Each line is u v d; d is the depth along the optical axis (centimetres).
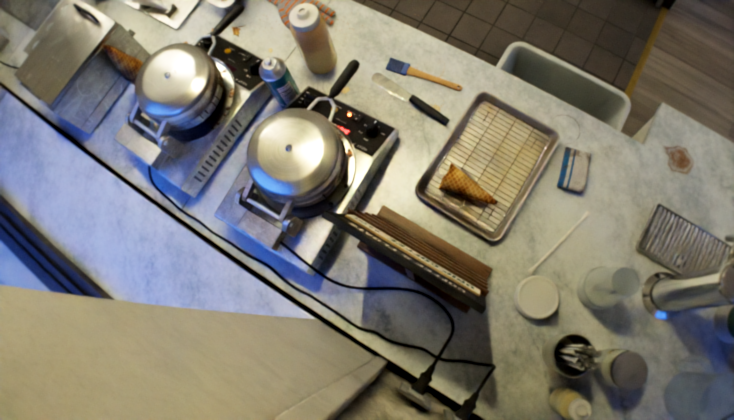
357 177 112.6
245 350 49.3
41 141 136.3
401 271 113.7
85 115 131.2
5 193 133.4
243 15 141.6
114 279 121.0
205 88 111.6
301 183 100.7
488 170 118.8
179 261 119.9
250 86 123.7
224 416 30.4
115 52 118.2
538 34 226.8
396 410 73.2
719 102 205.4
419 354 109.8
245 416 32.5
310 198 103.3
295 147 102.5
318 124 103.7
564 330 106.6
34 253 119.9
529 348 106.7
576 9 228.0
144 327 36.8
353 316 114.1
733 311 95.0
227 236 123.6
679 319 103.1
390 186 121.3
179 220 149.2
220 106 122.6
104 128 138.0
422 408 90.5
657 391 99.6
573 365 89.8
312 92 125.0
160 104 110.5
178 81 111.2
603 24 223.9
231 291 116.1
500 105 121.7
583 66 219.5
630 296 106.3
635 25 221.5
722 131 201.7
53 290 117.8
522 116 119.8
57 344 24.8
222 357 42.3
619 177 114.0
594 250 110.4
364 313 114.0
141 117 119.9
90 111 132.1
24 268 125.2
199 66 112.0
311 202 106.0
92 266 122.9
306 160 101.4
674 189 111.2
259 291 115.2
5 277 125.3
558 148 118.1
